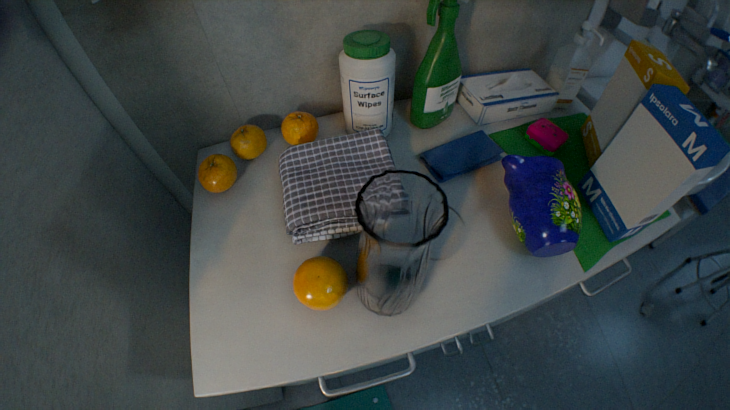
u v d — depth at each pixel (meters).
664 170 0.248
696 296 0.940
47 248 0.259
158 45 0.366
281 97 0.515
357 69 0.391
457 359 1.030
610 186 0.349
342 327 0.346
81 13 0.277
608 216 0.361
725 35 0.262
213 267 0.406
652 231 0.361
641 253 1.144
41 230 0.255
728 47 0.542
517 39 0.504
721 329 0.790
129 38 0.340
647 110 0.257
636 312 0.992
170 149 0.538
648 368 0.838
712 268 0.989
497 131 0.512
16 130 0.228
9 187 0.214
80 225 0.328
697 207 0.820
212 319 0.362
